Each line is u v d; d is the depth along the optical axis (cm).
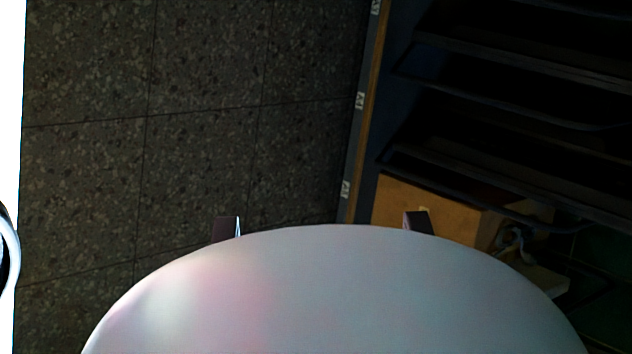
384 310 9.5
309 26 181.6
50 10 135.2
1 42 42.2
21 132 138.2
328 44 188.0
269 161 185.6
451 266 10.6
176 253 173.3
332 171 203.7
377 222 208.5
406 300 9.7
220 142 172.7
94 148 149.9
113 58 146.9
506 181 185.7
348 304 9.5
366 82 195.3
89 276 158.2
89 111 146.7
